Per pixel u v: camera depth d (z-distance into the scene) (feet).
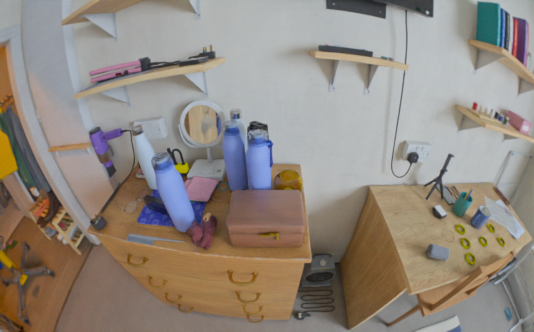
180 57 2.098
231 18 1.839
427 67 1.931
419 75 2.016
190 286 2.374
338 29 1.849
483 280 1.601
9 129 2.151
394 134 2.546
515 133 1.528
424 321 2.798
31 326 1.568
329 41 1.943
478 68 1.673
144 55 2.050
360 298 2.904
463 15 1.342
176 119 2.587
